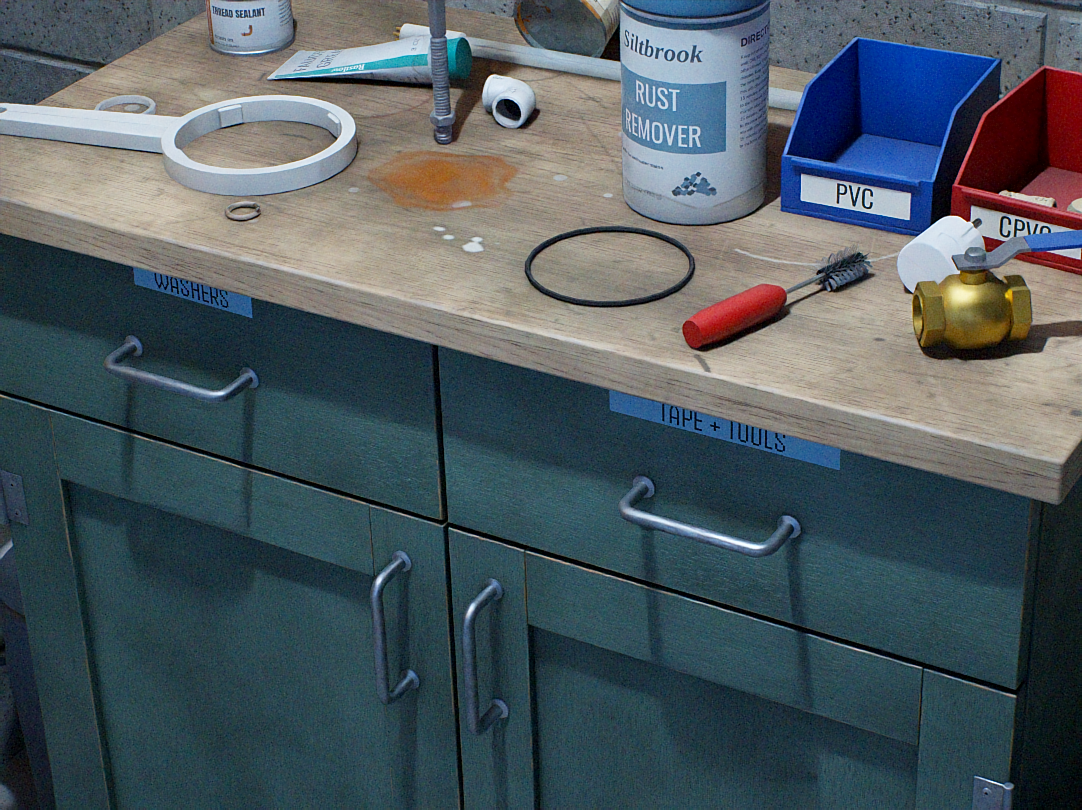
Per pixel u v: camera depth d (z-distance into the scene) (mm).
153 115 1766
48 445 1815
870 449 1409
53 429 1804
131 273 1685
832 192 1603
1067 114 1642
